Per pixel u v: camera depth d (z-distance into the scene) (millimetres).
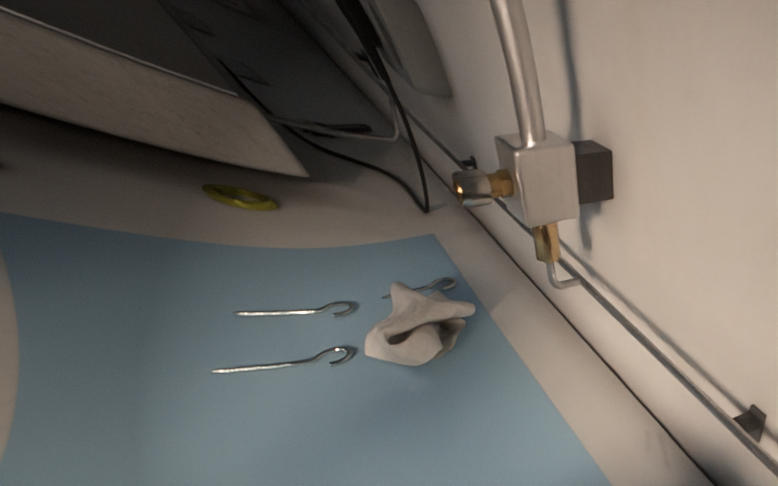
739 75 250
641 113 334
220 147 789
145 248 657
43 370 498
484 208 795
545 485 435
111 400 478
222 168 859
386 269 703
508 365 556
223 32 1326
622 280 460
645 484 444
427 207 839
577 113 410
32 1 772
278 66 1292
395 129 938
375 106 1302
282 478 421
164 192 764
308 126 894
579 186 389
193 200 766
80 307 564
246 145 793
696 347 392
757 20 232
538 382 538
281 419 472
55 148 781
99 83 754
